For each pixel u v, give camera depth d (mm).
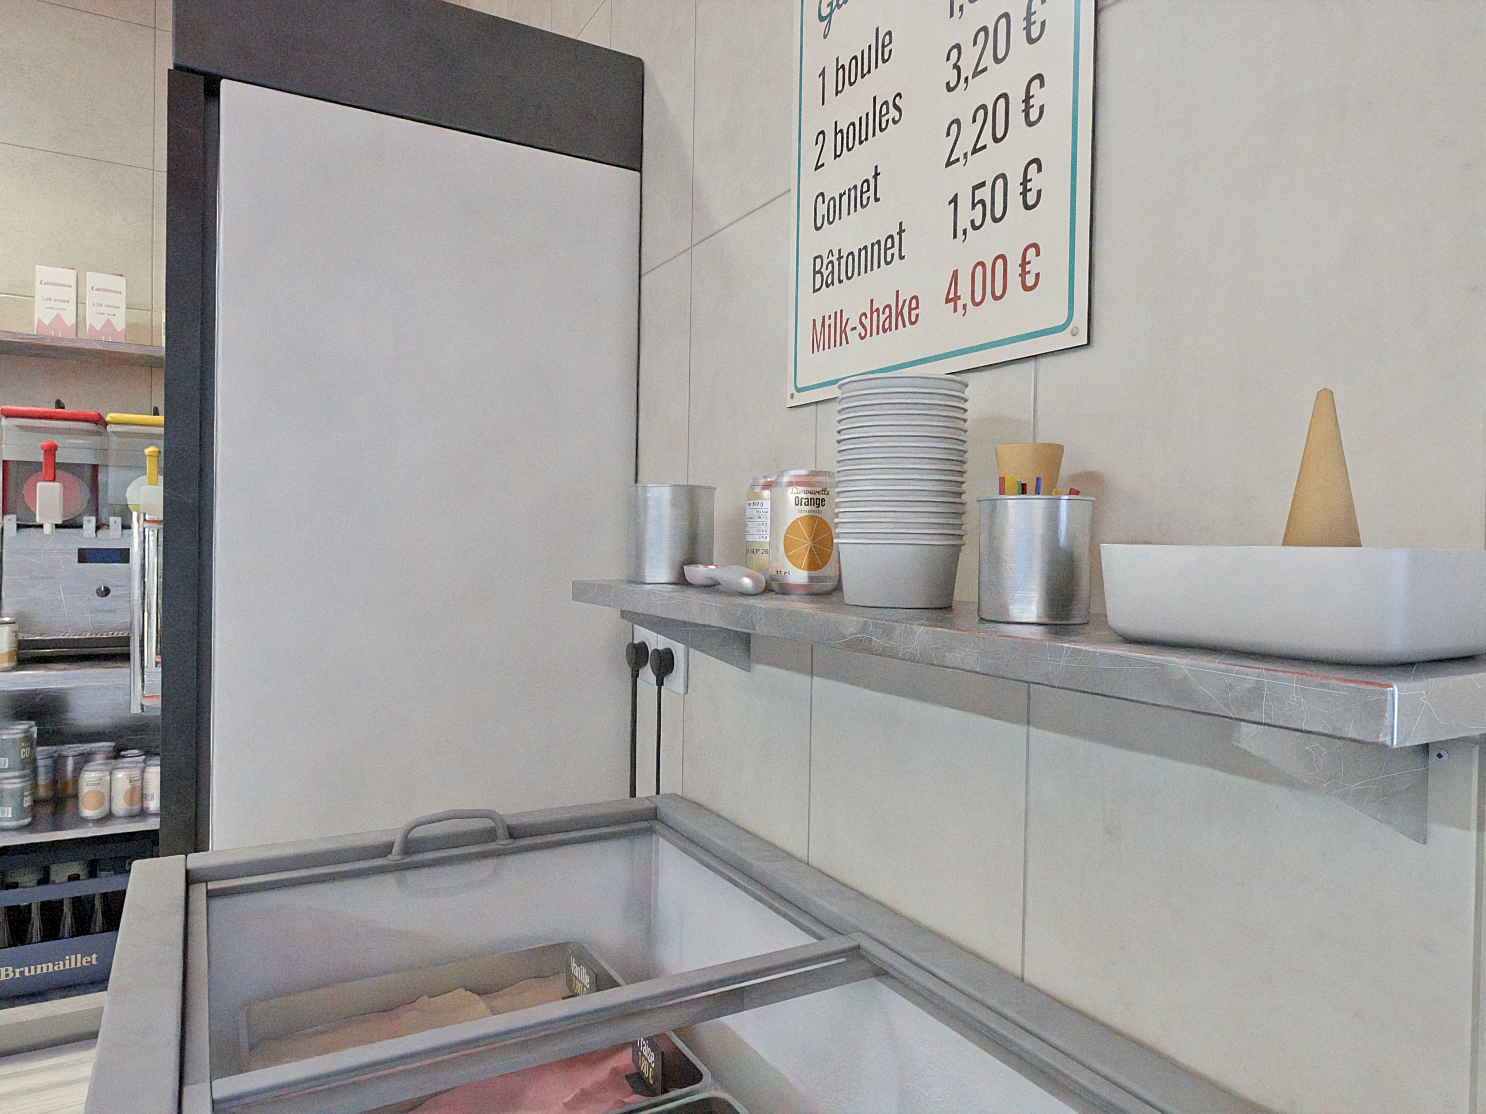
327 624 1244
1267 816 599
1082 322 718
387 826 1286
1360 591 396
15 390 2630
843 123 988
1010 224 783
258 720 1206
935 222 863
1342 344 562
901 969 771
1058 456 670
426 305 1298
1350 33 560
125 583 2427
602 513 1429
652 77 1429
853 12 975
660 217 1399
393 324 1277
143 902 869
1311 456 436
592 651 1425
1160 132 670
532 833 1140
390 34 1268
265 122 1197
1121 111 699
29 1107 2012
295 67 1213
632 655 1388
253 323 1195
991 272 801
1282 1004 589
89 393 2713
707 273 1268
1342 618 401
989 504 608
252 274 1193
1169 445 662
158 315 2792
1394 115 539
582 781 1421
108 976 2301
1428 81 524
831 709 1011
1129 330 691
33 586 2334
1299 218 585
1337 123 566
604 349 1426
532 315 1371
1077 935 726
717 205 1245
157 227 2786
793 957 787
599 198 1417
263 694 1209
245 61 1185
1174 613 466
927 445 705
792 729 1076
